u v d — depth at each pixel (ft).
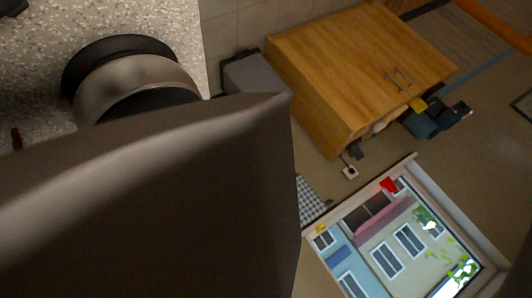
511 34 6.046
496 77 8.162
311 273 5.103
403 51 6.178
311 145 6.400
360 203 6.280
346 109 5.228
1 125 0.927
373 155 6.445
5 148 1.008
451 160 6.604
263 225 0.202
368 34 6.331
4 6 0.468
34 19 0.737
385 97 5.473
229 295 0.191
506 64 8.491
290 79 6.025
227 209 0.168
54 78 0.900
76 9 0.775
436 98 6.397
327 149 6.062
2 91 0.840
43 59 0.833
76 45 0.855
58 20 0.772
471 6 6.433
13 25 0.721
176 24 0.998
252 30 5.670
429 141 6.802
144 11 0.891
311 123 6.132
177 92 0.889
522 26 9.506
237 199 0.173
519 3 10.184
